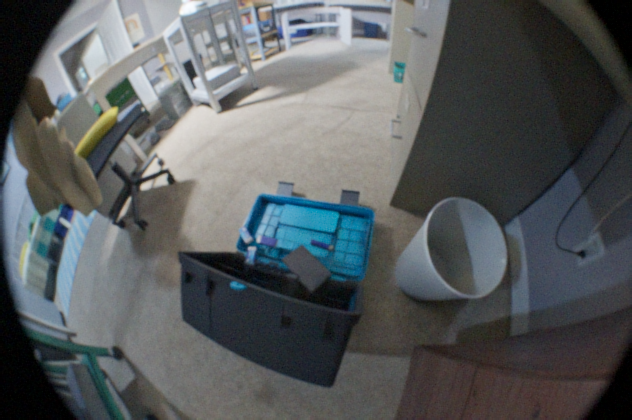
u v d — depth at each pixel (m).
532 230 0.411
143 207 0.704
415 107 0.392
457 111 0.293
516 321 0.361
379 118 0.919
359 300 0.318
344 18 1.684
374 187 0.690
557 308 0.211
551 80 0.125
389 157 0.767
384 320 0.462
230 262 0.494
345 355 0.416
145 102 1.731
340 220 0.588
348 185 0.699
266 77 1.352
